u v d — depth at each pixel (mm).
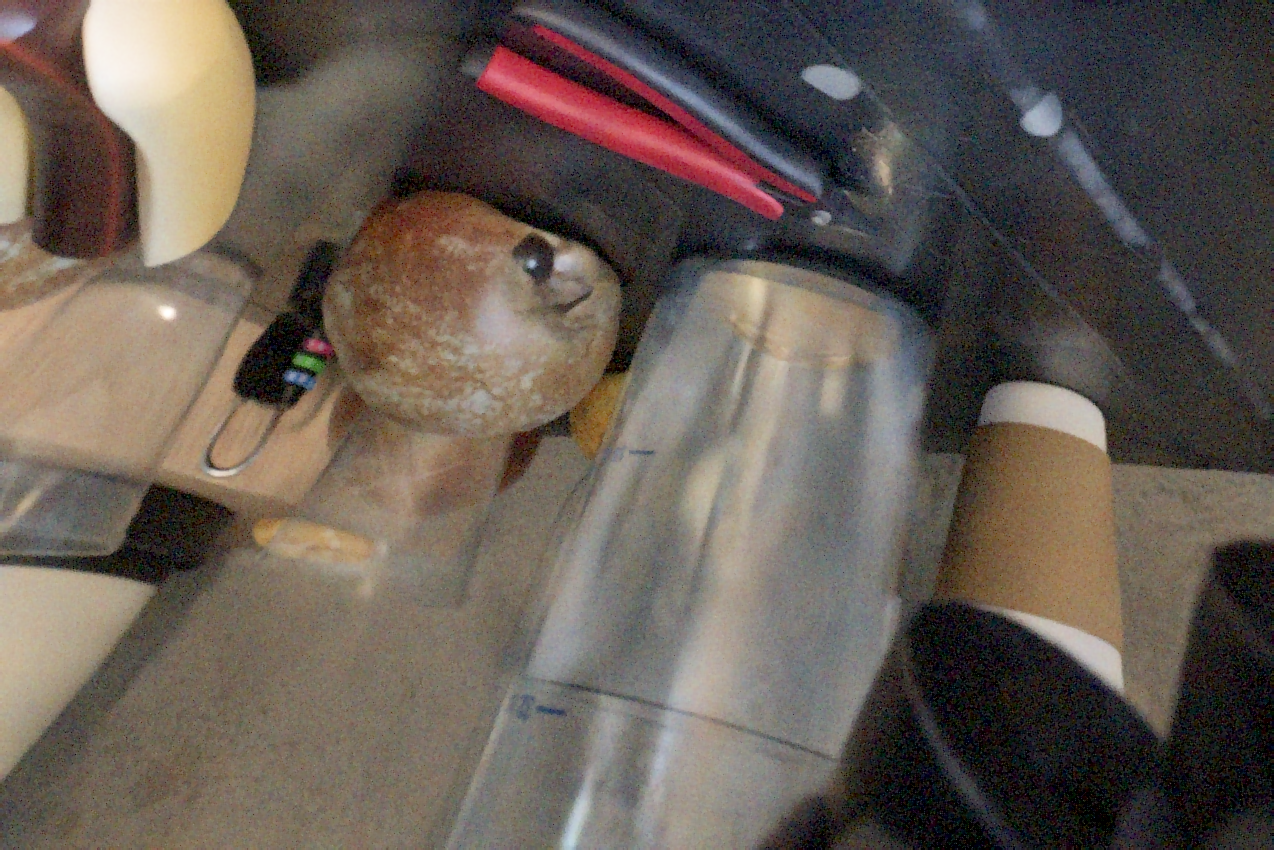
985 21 225
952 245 307
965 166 269
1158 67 322
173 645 741
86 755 721
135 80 229
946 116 252
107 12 227
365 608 666
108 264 378
